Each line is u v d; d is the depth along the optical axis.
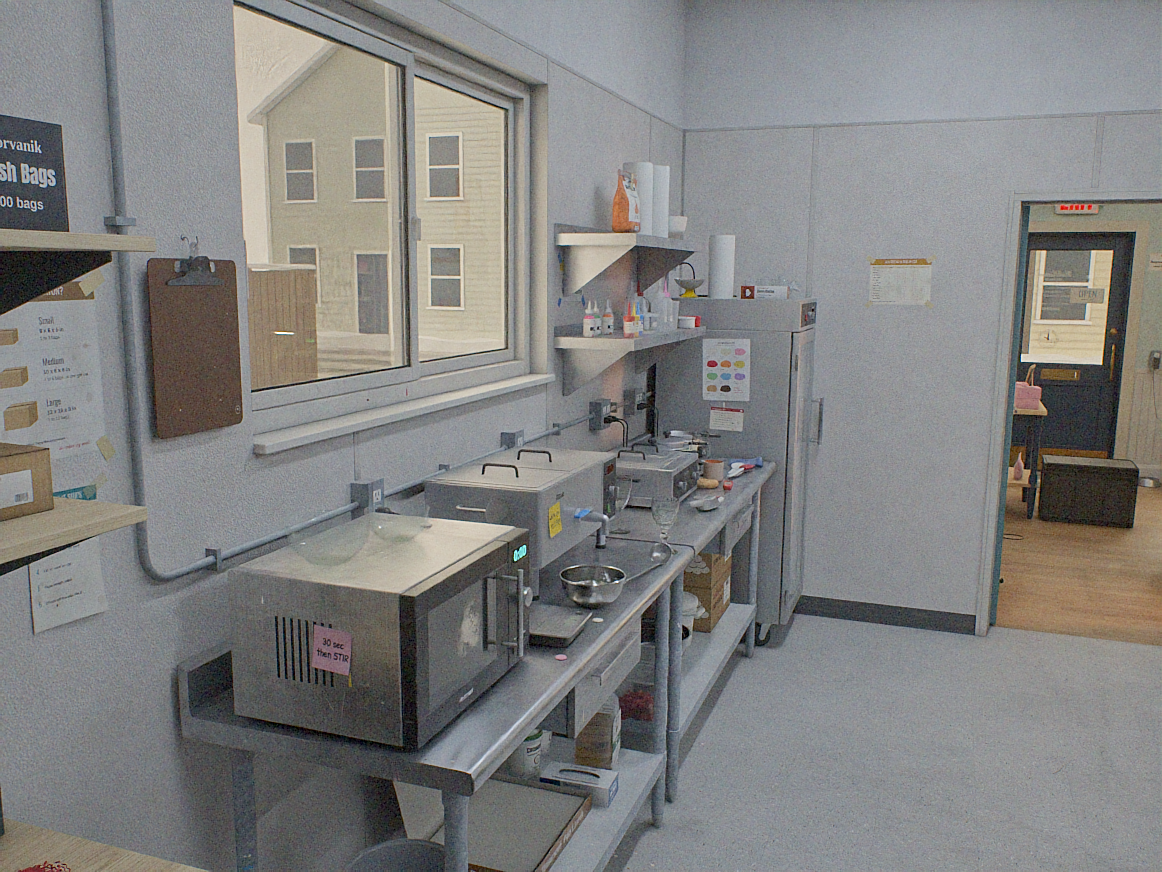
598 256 3.557
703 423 4.620
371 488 2.394
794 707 4.063
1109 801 3.354
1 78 1.464
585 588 2.447
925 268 4.726
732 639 4.117
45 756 1.619
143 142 1.726
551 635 2.215
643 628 3.926
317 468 2.271
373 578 1.763
